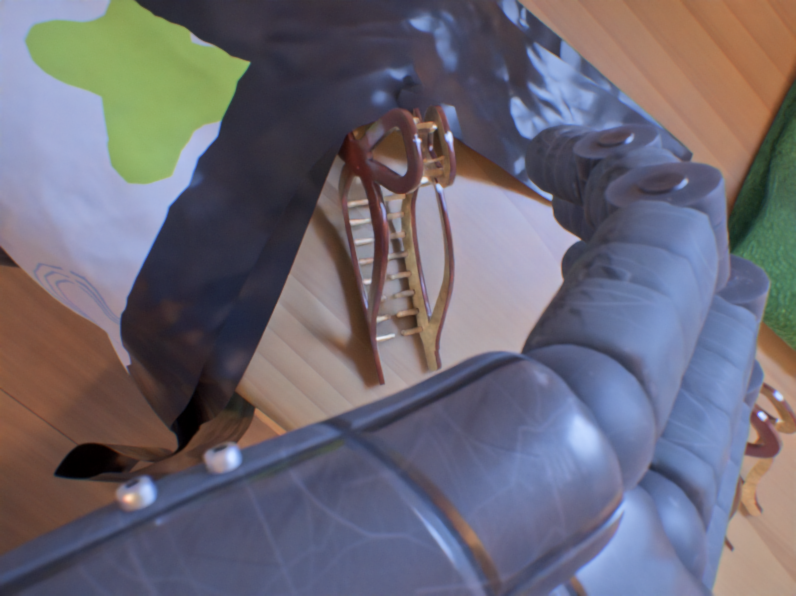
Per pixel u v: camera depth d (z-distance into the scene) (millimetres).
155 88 191
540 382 54
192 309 193
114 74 188
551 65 249
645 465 58
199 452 370
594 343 61
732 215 276
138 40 191
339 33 197
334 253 217
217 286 192
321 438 52
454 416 52
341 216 219
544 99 246
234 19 193
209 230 189
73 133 181
